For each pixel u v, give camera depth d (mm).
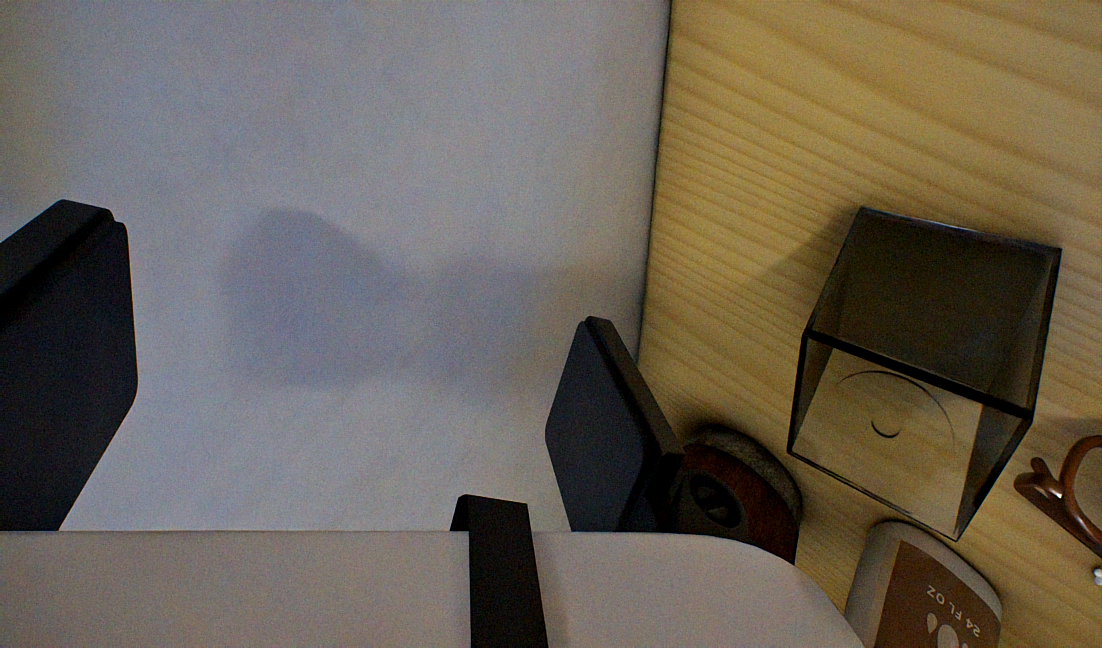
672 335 395
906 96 197
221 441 132
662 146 294
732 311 334
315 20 111
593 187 257
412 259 166
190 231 107
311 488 168
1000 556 300
